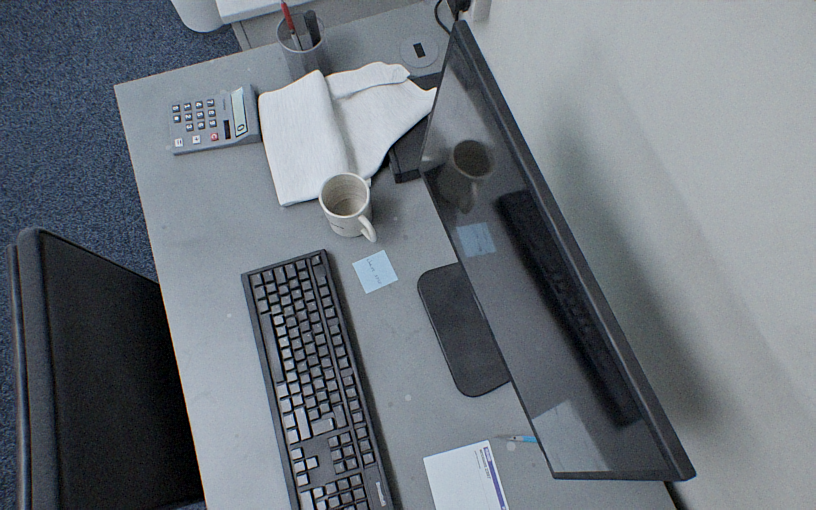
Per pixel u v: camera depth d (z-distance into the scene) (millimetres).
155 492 899
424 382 906
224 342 928
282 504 853
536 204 554
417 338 928
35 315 774
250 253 975
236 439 882
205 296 952
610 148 752
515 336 711
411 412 892
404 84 1026
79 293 848
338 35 1112
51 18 2014
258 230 988
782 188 497
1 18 2010
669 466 479
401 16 1124
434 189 836
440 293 936
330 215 897
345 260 970
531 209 566
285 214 997
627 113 688
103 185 1823
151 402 962
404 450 875
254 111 1027
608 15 664
